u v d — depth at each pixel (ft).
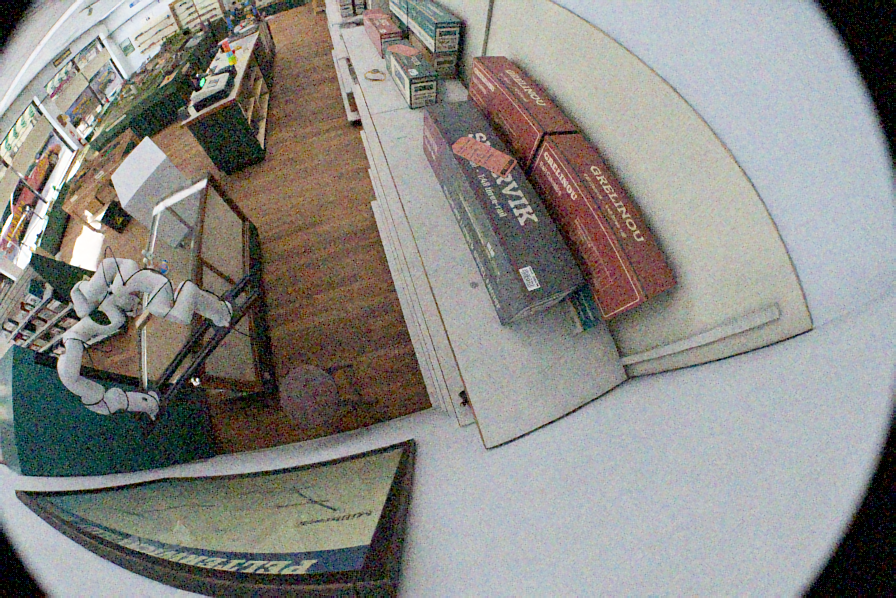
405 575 0.492
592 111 1.296
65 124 7.351
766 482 0.183
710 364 0.939
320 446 4.456
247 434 6.014
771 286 0.571
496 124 1.821
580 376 1.613
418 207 2.034
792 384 0.318
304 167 9.066
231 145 7.992
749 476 0.238
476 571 0.448
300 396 4.227
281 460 3.411
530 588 0.331
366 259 7.780
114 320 2.458
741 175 0.603
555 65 1.385
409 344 6.974
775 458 0.207
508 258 1.383
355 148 9.359
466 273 1.853
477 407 1.558
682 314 1.109
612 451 0.784
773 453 0.222
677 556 0.212
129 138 7.516
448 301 1.784
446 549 0.585
